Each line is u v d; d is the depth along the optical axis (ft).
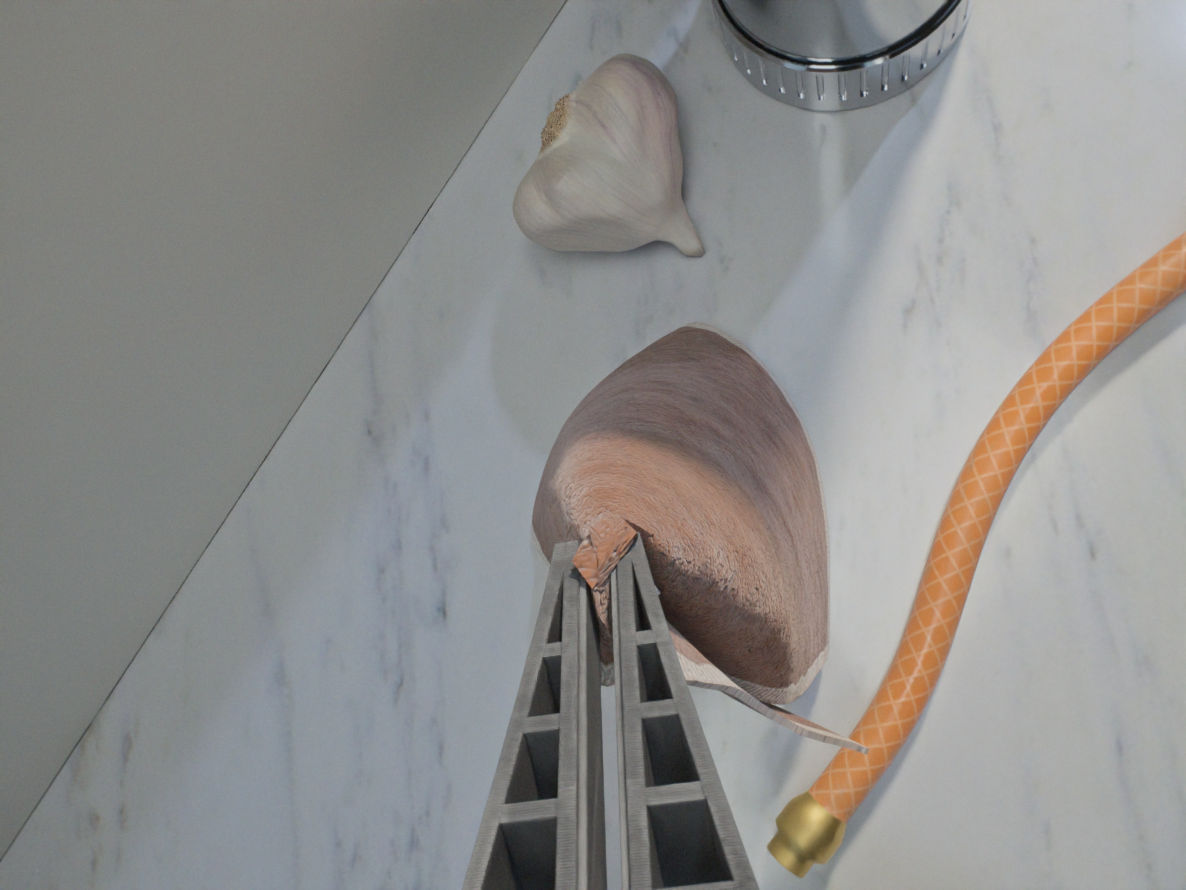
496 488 1.220
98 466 1.055
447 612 1.216
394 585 1.237
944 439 1.098
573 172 1.059
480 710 1.190
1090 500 1.053
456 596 1.215
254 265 1.078
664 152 1.087
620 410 0.820
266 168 1.012
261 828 1.240
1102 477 1.053
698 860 0.415
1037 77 1.123
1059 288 1.088
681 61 1.232
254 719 1.261
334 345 1.288
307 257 1.144
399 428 1.263
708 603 0.641
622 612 0.491
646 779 0.409
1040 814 1.027
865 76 1.099
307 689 1.249
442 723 1.199
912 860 1.052
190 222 0.969
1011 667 1.052
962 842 1.042
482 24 1.167
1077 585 1.046
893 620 1.087
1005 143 1.122
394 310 1.286
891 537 1.099
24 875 1.315
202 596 1.302
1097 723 1.025
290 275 1.137
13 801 1.273
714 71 1.219
